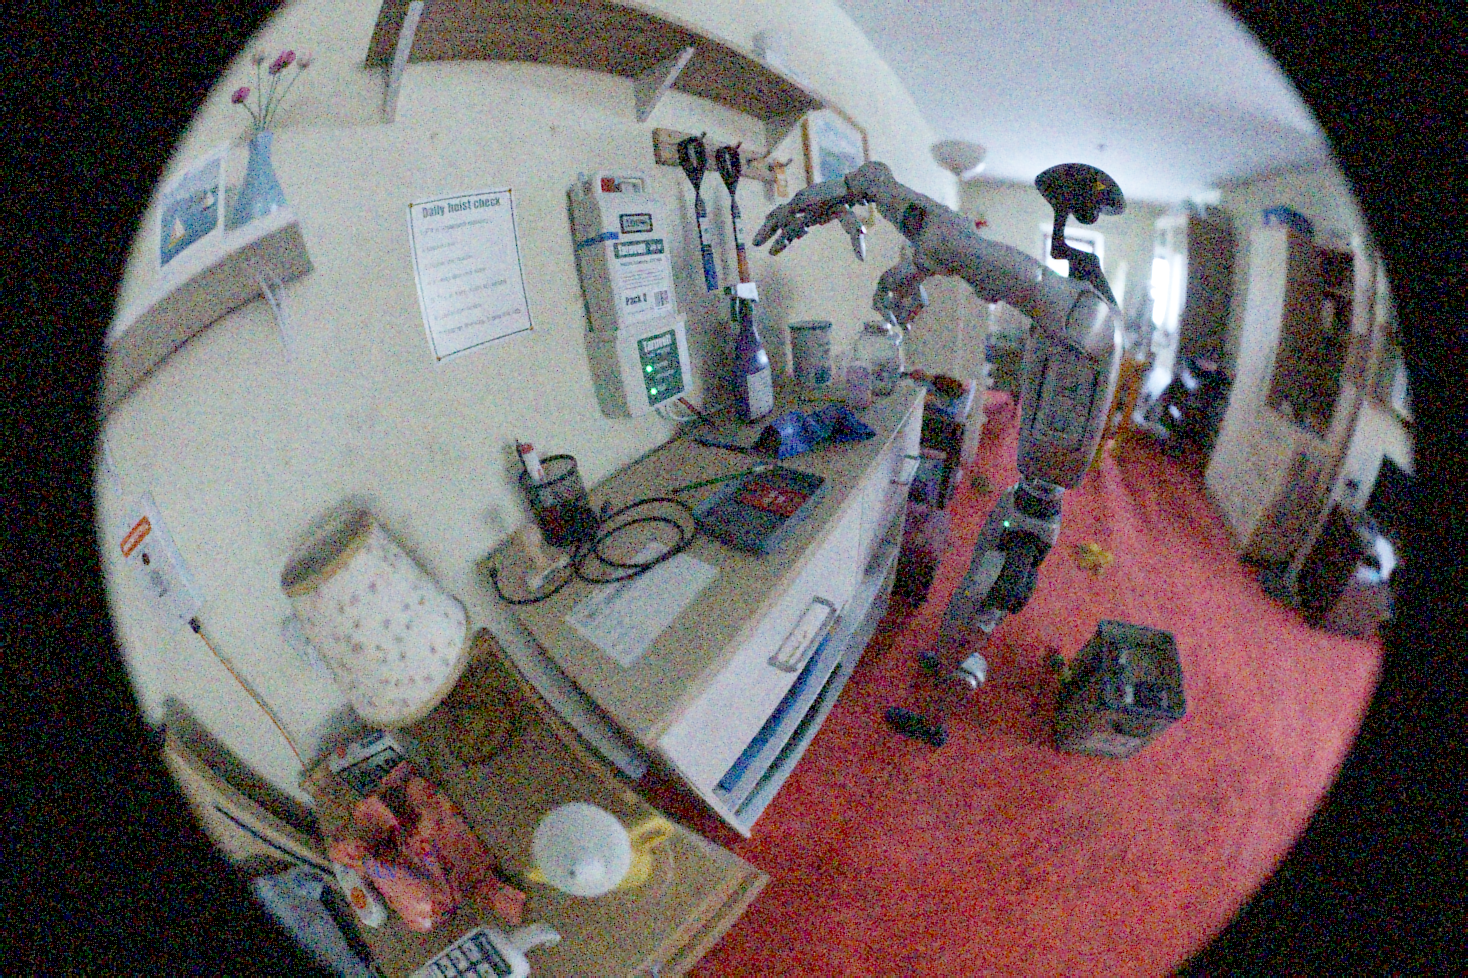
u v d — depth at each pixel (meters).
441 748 0.300
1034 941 0.233
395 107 0.174
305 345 0.210
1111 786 0.513
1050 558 1.354
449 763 0.285
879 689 1.030
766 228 0.511
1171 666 0.553
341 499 0.279
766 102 0.599
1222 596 0.817
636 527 0.491
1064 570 1.276
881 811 0.697
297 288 0.181
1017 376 2.406
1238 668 0.526
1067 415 0.412
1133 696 0.570
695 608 0.365
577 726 0.649
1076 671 0.779
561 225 0.442
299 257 0.148
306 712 0.202
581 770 0.312
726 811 0.485
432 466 0.380
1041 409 0.436
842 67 0.925
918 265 0.612
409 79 0.171
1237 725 0.367
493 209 0.352
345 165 0.170
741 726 0.398
